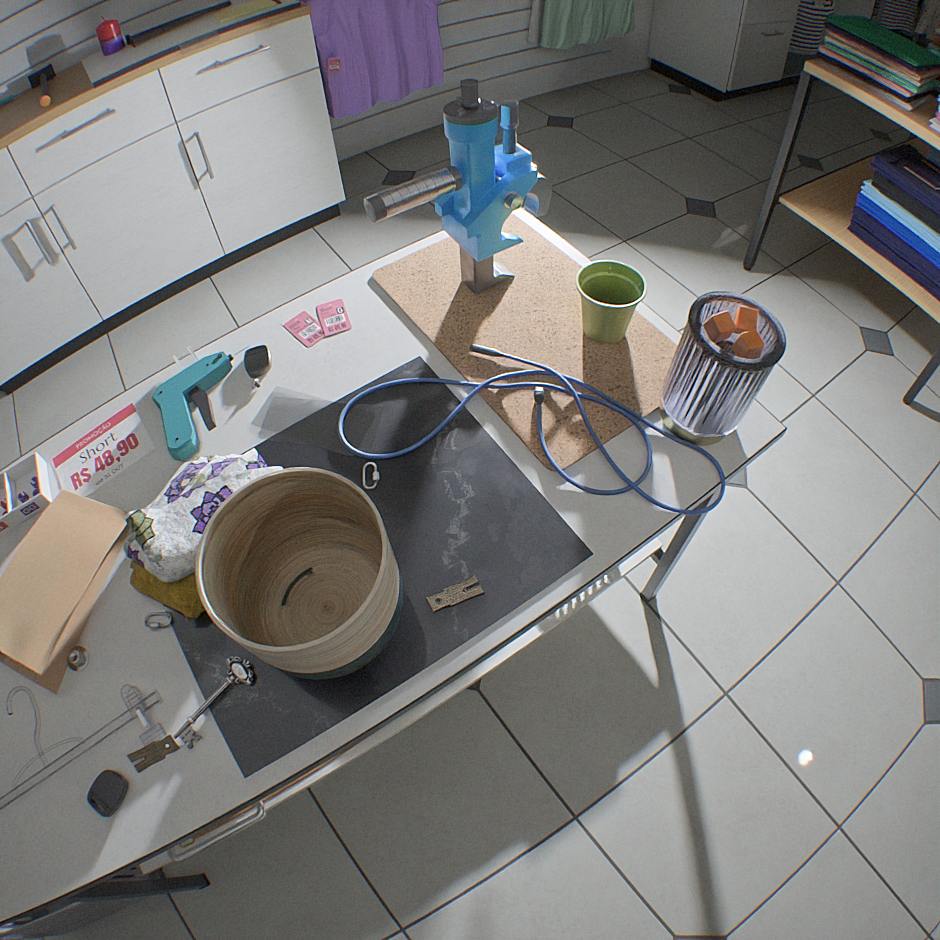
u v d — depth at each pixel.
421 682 0.592
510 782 1.091
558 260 0.923
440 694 1.002
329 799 1.074
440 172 0.706
